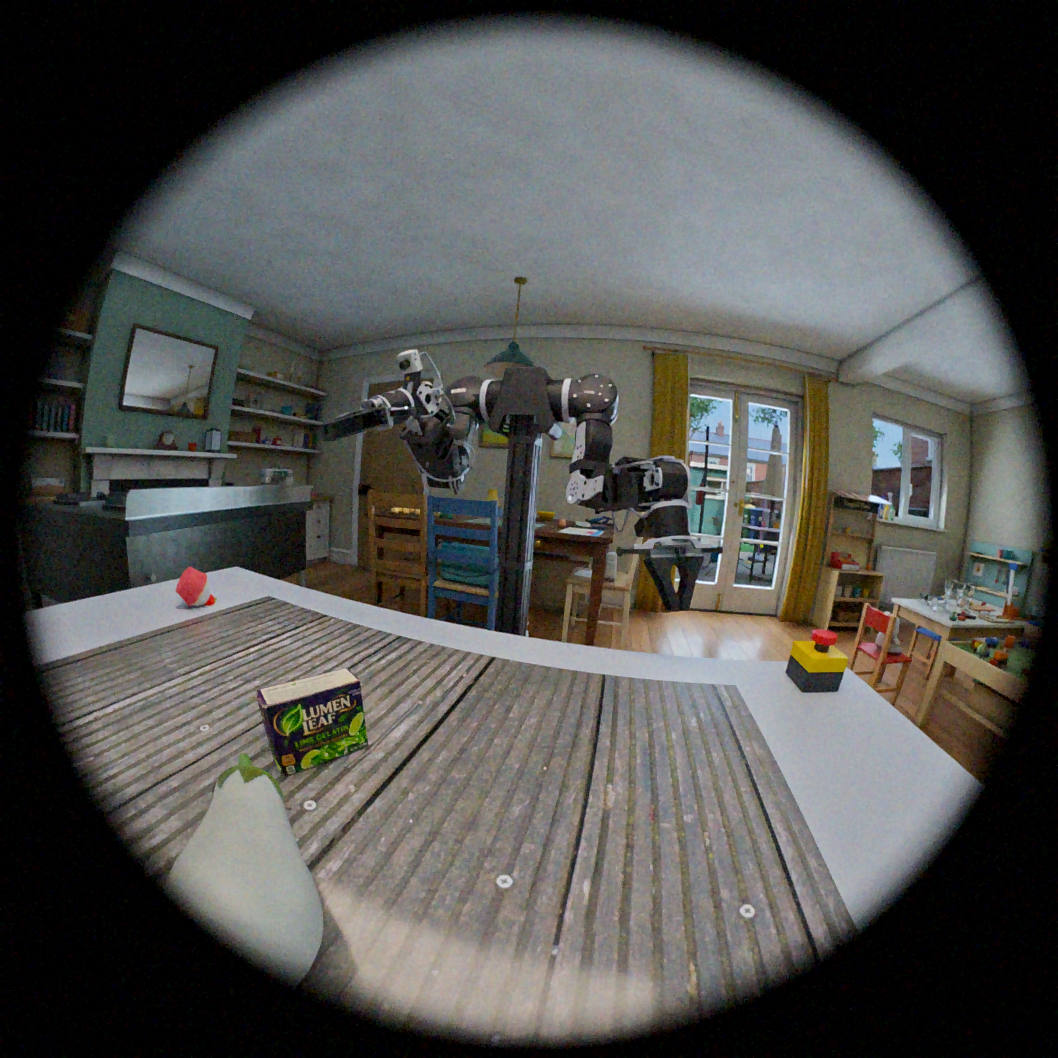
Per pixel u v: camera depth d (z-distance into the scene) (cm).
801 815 18.6
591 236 166.6
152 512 63.8
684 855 17.4
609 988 8.7
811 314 188.3
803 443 275.2
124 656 26.2
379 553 221.6
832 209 91.7
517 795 24.2
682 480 51.5
